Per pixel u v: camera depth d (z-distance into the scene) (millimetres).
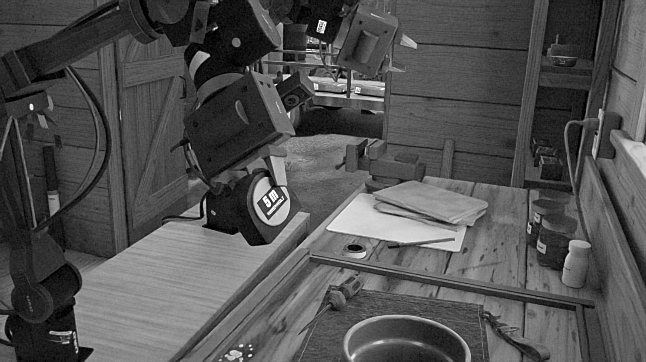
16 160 687
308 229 1480
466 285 1011
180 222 1383
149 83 3167
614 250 958
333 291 924
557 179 1708
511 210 1439
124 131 2961
